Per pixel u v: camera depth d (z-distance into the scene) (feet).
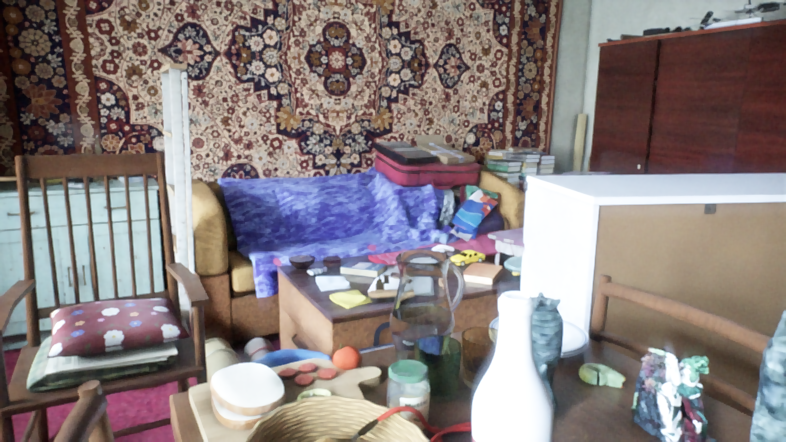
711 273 5.275
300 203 10.608
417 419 2.546
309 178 11.336
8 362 8.651
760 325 5.470
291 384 2.927
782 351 2.271
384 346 6.664
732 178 6.356
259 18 11.058
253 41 11.082
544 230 5.957
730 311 5.389
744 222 5.220
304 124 11.874
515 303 1.728
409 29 12.621
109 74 10.014
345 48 11.969
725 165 10.218
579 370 3.138
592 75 15.258
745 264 5.311
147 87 10.339
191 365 5.709
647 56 11.403
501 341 1.773
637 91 11.685
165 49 10.375
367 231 10.856
